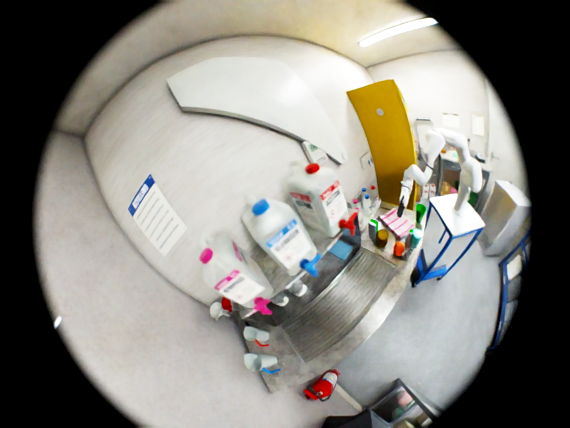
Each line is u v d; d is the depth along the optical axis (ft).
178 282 1.377
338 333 1.114
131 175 0.639
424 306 1.243
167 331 0.557
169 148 0.890
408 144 1.437
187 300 1.373
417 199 3.892
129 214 0.743
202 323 1.231
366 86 1.136
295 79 1.134
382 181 3.056
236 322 2.019
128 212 0.726
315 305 1.617
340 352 0.843
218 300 1.797
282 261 1.207
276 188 1.772
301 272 1.383
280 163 1.683
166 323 0.642
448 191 1.719
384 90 0.882
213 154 1.237
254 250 1.893
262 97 1.061
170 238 1.208
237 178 1.485
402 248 1.280
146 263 0.976
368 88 1.149
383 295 1.156
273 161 1.629
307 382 0.984
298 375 0.730
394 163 2.228
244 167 1.481
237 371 0.730
